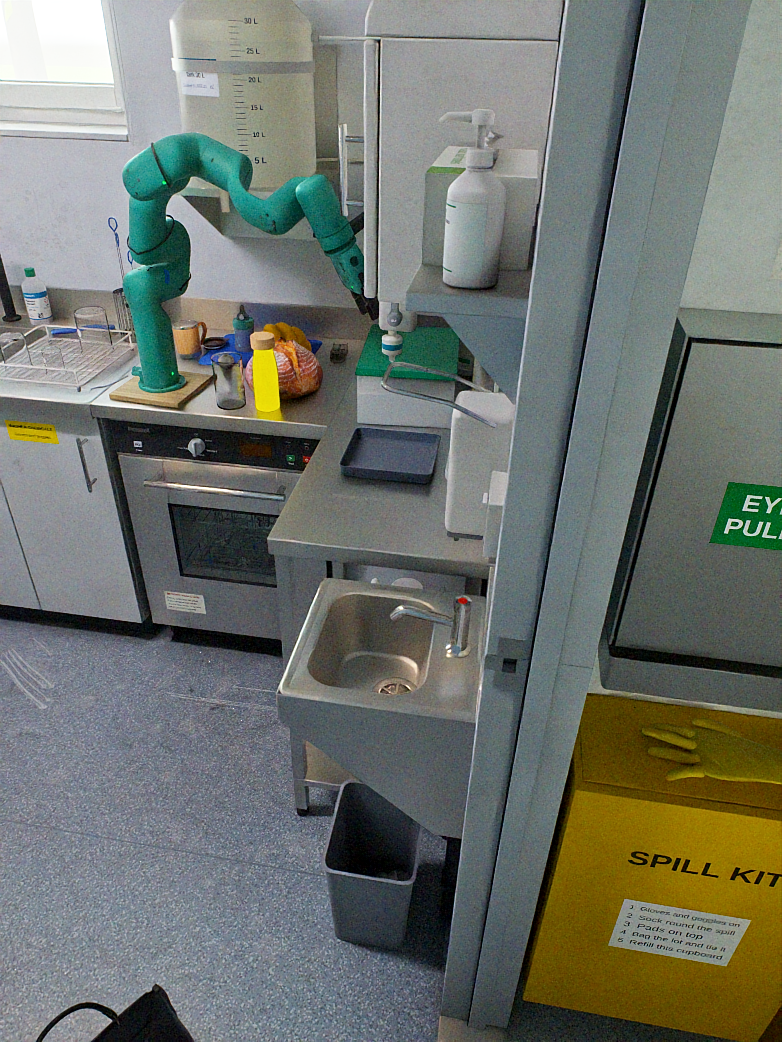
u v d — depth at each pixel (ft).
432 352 6.183
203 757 6.865
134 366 6.663
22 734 7.050
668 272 2.227
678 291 2.252
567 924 4.201
